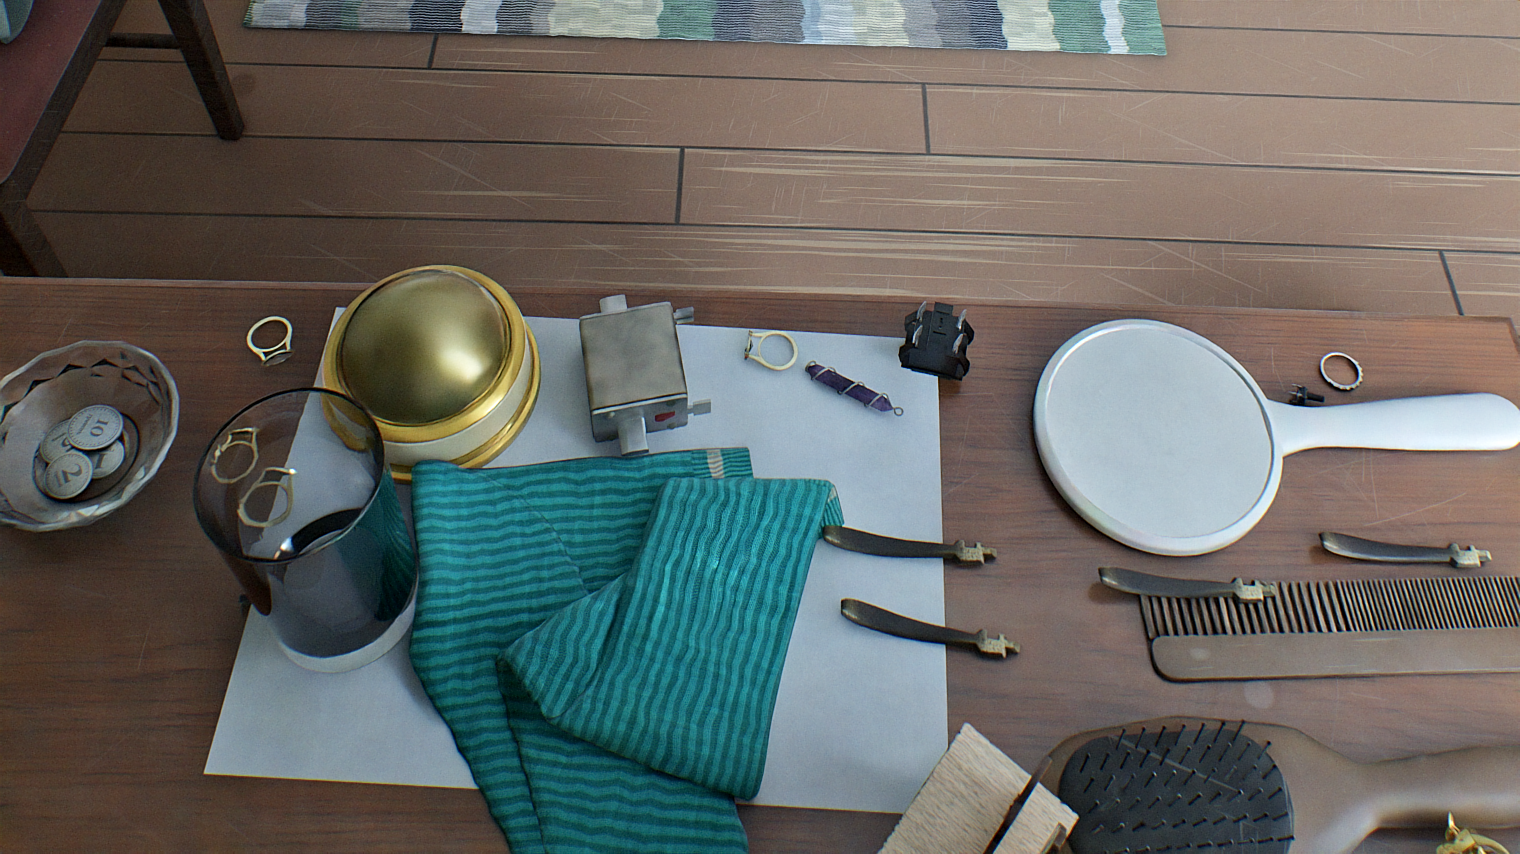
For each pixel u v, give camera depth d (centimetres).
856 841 60.6
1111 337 74.8
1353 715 64.5
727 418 72.1
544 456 70.6
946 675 64.9
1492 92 201.2
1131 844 59.0
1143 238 183.6
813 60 200.2
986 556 67.9
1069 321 76.4
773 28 202.5
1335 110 198.1
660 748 60.8
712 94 195.7
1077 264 180.7
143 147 187.1
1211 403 72.7
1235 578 67.4
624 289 77.3
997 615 66.7
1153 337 74.9
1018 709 64.1
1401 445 71.9
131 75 194.5
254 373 73.0
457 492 67.9
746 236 181.5
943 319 72.3
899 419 72.5
